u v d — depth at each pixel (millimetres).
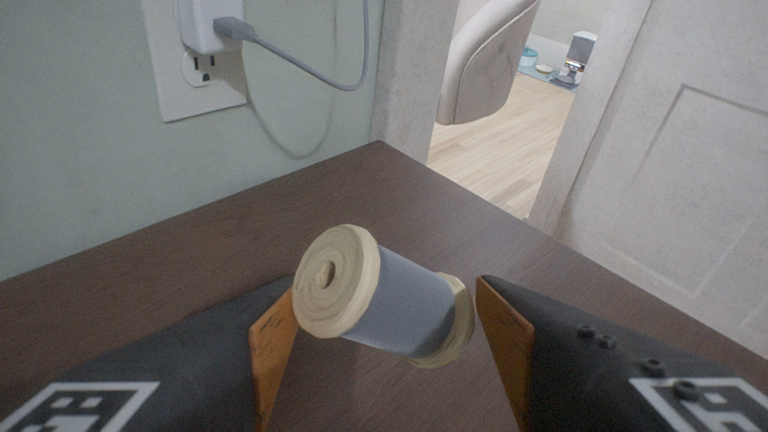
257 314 90
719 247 1176
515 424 249
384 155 468
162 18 303
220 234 344
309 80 425
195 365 63
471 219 397
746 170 1078
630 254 1358
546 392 74
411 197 413
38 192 305
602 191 1353
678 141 1164
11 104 271
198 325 79
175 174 372
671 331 318
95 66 293
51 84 281
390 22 446
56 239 329
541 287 338
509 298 100
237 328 80
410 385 261
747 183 1085
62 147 302
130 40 300
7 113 272
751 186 1082
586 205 1405
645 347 65
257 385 83
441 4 481
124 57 303
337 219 375
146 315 278
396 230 372
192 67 331
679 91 1128
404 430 240
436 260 349
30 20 258
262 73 385
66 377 58
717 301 1216
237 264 321
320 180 418
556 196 1502
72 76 287
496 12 820
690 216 1200
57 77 281
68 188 318
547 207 1551
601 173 1338
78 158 313
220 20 289
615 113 1293
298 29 389
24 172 293
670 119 1166
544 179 1528
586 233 1436
